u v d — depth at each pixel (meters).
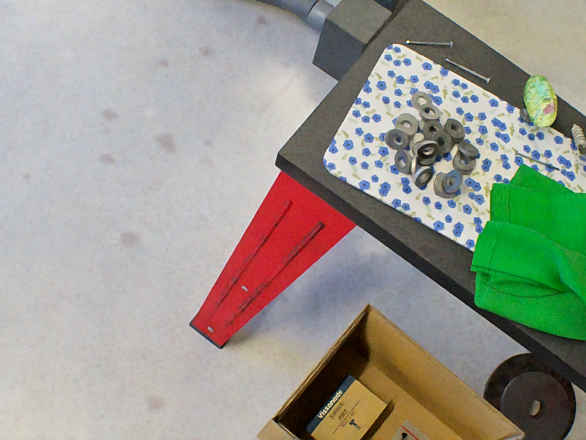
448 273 0.858
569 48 1.807
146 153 1.515
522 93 0.975
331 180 0.880
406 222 0.874
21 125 1.494
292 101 1.614
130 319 1.382
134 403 1.325
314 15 1.571
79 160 1.486
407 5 1.000
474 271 0.864
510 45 1.776
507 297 0.849
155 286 1.414
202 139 1.546
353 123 0.909
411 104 0.933
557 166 0.934
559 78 1.763
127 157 1.505
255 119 1.583
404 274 1.503
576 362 0.841
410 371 1.292
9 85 1.525
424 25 0.991
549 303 0.853
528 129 0.949
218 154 1.539
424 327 1.467
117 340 1.363
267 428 1.199
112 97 1.551
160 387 1.344
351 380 1.340
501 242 0.868
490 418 1.215
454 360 1.451
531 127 0.951
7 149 1.470
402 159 0.901
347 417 1.313
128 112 1.544
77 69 1.564
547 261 0.861
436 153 0.892
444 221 0.878
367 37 1.501
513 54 1.766
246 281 1.161
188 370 1.364
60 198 1.449
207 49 1.632
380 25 1.519
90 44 1.592
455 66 0.973
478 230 0.881
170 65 1.602
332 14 1.510
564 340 0.849
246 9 1.690
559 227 0.885
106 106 1.541
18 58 1.553
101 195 1.465
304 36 1.685
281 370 1.391
